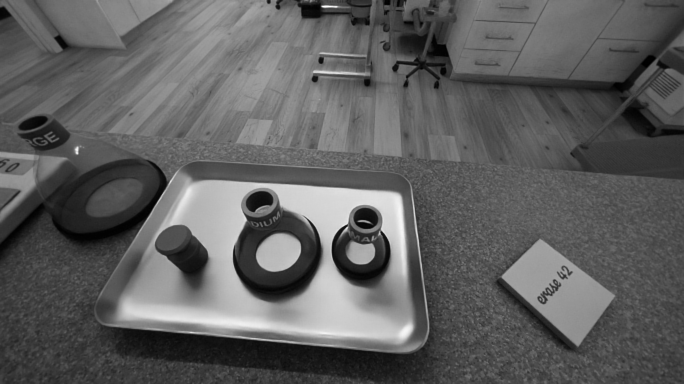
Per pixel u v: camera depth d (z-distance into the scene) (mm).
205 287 266
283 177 352
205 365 227
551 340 240
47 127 247
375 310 252
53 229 310
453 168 374
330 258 285
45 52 2563
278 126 1867
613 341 239
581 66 2005
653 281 274
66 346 236
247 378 221
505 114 1965
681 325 248
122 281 259
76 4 2340
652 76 1137
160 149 397
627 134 1824
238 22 3076
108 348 235
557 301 252
